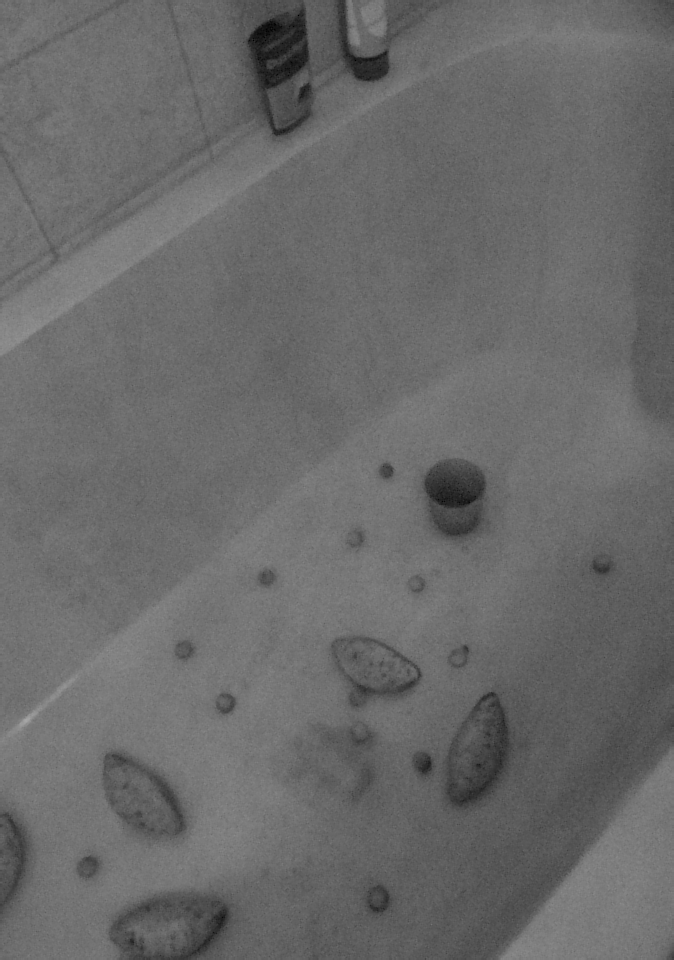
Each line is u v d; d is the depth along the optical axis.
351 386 1.165
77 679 1.048
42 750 1.012
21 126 0.742
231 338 0.977
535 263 1.171
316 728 0.991
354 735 0.964
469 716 0.932
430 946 0.843
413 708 0.990
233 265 0.919
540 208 1.120
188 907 0.866
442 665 1.015
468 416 1.208
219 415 1.030
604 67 0.971
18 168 0.762
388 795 0.940
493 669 1.004
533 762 0.937
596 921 0.472
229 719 1.010
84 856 0.943
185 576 1.104
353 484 1.169
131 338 0.875
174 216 0.857
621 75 0.969
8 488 0.868
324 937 0.870
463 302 1.196
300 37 0.842
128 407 0.923
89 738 1.015
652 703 0.924
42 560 0.952
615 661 0.988
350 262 1.043
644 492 1.105
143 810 0.919
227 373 1.003
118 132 0.812
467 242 1.137
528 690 0.985
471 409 1.214
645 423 1.144
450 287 1.172
